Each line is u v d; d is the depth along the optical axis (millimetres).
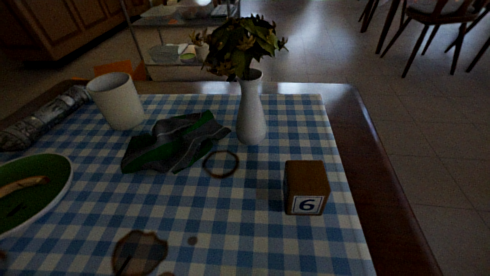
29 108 551
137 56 2687
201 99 535
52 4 2409
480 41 2401
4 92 2202
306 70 2177
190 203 331
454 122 1520
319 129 433
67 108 494
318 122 448
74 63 2642
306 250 274
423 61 2171
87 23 2837
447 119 1546
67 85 629
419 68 2078
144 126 472
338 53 2418
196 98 539
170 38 3084
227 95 541
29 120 440
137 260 277
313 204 283
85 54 2833
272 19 3441
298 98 514
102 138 452
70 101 502
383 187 332
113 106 419
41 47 2358
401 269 255
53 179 369
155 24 1761
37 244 301
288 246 279
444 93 1768
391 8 2066
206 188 349
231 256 274
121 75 455
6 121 515
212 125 454
